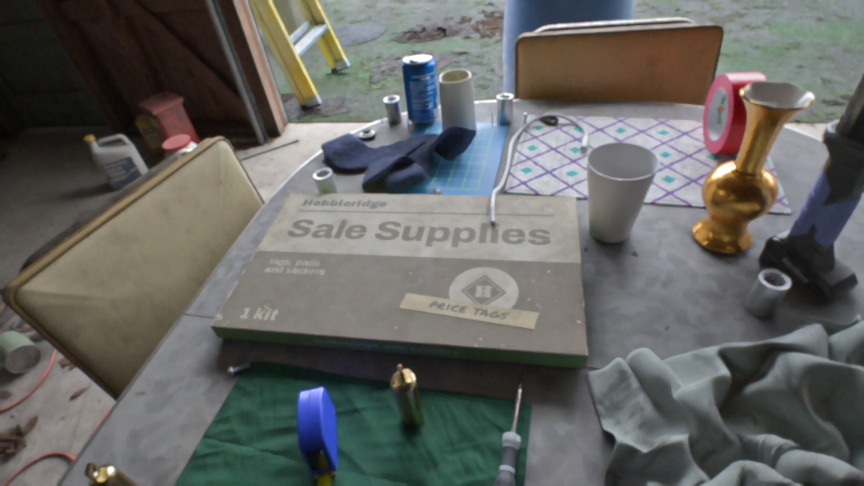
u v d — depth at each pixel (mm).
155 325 717
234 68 2277
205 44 2433
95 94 2695
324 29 2903
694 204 680
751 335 519
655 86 953
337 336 551
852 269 565
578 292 554
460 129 807
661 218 670
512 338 519
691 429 430
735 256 603
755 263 591
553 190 742
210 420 524
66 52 2537
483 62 2997
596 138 833
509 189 757
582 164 782
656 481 413
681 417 451
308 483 460
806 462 379
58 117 3014
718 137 754
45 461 1355
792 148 751
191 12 2328
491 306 554
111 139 2285
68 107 2937
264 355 581
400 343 537
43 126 3098
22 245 2165
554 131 866
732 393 466
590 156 614
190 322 635
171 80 2631
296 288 615
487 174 793
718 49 909
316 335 558
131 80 2687
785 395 422
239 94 2600
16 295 576
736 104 674
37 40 2639
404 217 693
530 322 531
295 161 2401
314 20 2939
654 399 470
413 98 901
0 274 2027
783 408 429
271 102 2508
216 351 594
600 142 823
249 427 512
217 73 2537
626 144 616
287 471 471
